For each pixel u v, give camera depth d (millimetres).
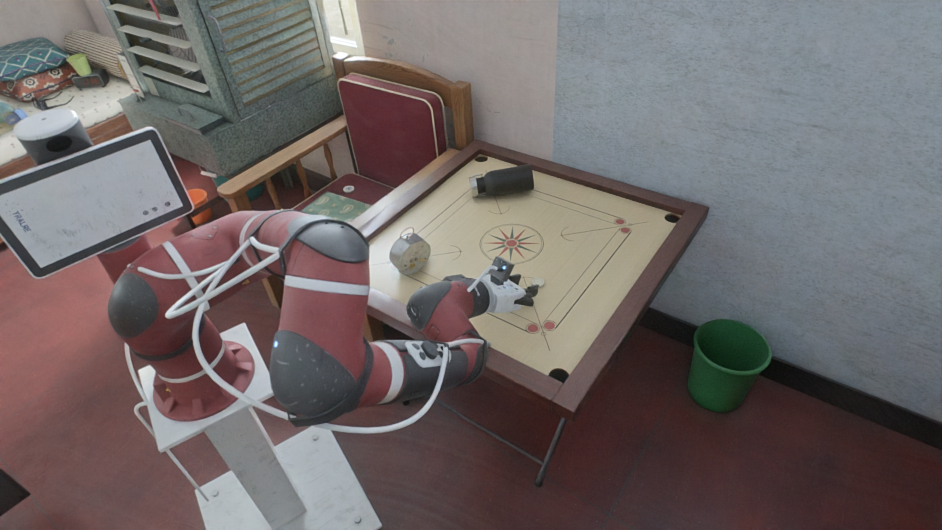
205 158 1925
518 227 1537
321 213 2009
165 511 1633
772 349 1765
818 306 1585
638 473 1620
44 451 1814
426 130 1880
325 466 1692
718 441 1677
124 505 1656
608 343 1188
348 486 1639
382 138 2028
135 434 1839
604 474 1625
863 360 1600
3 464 1789
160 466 1744
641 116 1568
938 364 1478
